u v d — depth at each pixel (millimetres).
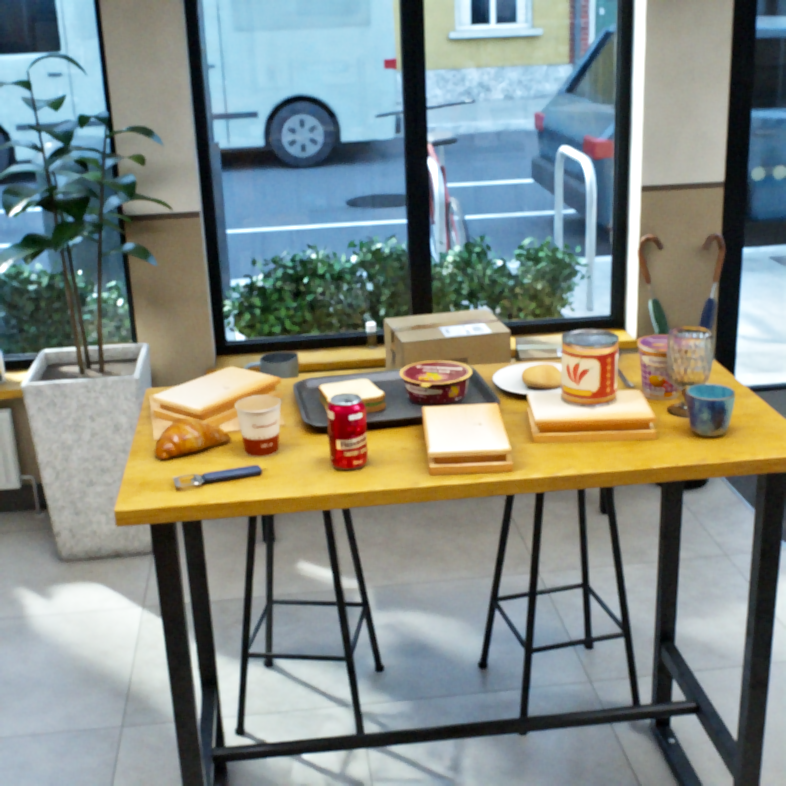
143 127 3516
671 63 3881
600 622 3301
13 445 3987
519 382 2371
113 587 3598
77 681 3115
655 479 1972
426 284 4192
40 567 3739
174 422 2107
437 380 2248
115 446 3638
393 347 3830
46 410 3568
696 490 4102
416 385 2250
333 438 1978
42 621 3418
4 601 3538
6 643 3309
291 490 1927
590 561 3642
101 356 3746
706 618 3298
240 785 2687
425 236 4133
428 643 3232
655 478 1972
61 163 3550
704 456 1995
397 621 3349
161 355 4021
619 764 2707
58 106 3629
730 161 4014
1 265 3461
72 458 3637
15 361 4118
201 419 2192
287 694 3026
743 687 2205
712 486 4128
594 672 3067
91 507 3708
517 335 4288
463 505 4060
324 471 1996
